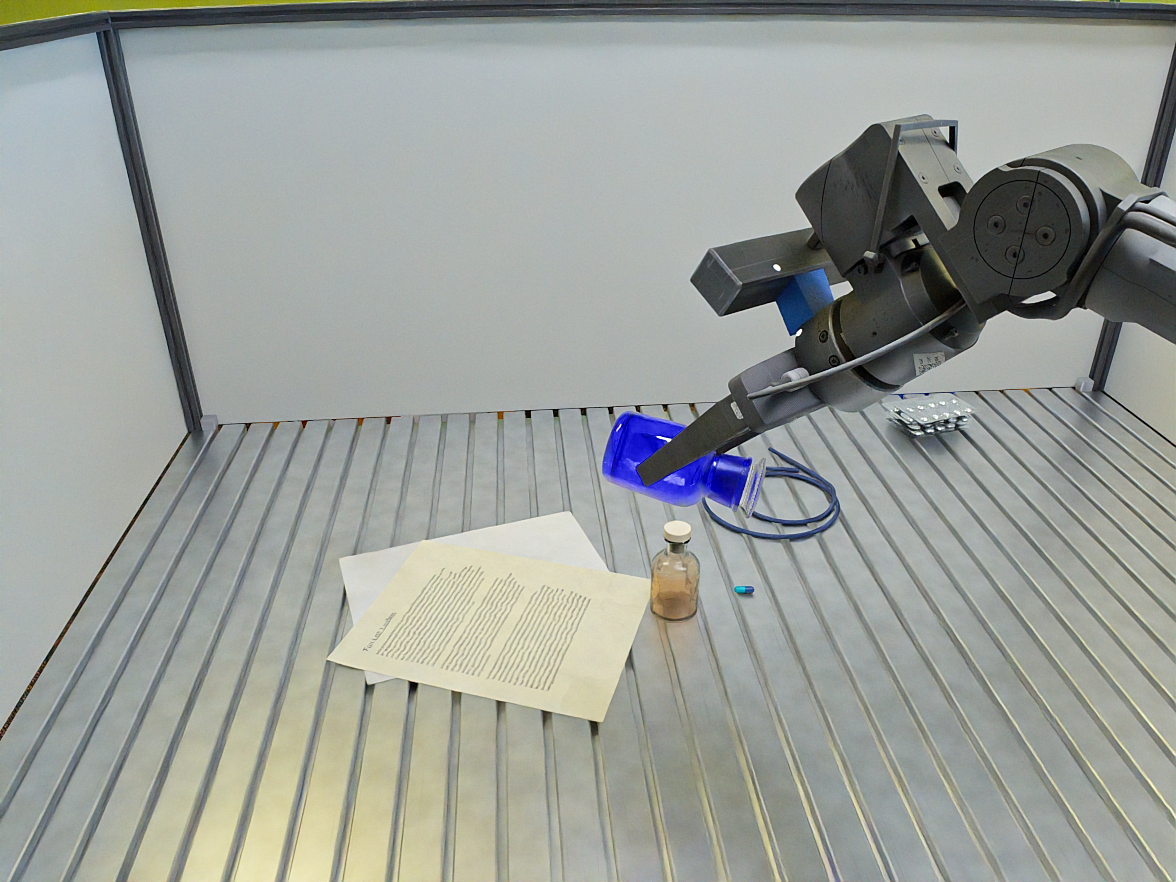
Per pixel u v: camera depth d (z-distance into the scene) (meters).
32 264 0.882
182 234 1.176
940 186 0.432
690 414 1.331
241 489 1.154
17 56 0.861
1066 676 0.846
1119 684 0.831
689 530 0.884
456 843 0.689
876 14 1.101
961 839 0.686
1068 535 1.048
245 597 0.958
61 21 0.912
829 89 1.159
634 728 0.793
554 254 1.235
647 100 1.147
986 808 0.711
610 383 1.336
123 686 0.839
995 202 0.385
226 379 1.280
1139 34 1.154
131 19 1.034
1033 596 0.949
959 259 0.406
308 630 0.911
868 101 1.170
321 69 1.095
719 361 1.334
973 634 0.897
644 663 0.866
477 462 1.210
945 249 0.410
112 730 0.790
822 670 0.855
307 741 0.781
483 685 0.841
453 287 1.245
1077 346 1.374
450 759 0.778
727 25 1.111
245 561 1.023
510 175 1.178
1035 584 0.969
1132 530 1.055
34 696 0.826
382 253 1.213
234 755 0.766
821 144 1.193
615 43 1.111
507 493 1.141
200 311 1.229
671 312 1.291
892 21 1.124
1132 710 0.811
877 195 0.440
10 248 0.842
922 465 1.195
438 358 1.294
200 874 0.663
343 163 1.152
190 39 1.065
